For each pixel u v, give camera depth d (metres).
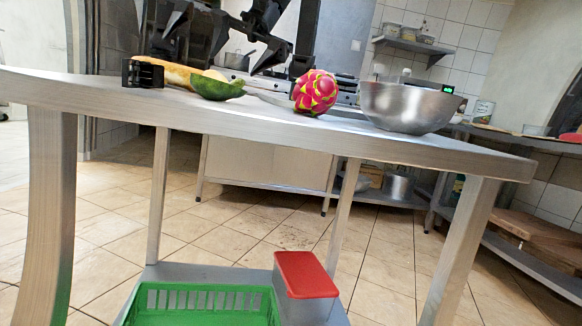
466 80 2.969
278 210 2.377
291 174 2.324
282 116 0.492
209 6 0.577
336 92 0.578
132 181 2.428
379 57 2.812
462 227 0.560
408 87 0.525
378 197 2.509
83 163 2.620
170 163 3.071
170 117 0.418
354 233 2.224
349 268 1.746
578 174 2.136
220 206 2.257
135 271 1.388
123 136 3.482
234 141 2.186
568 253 1.737
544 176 2.301
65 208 0.465
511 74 2.707
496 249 1.808
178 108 0.416
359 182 2.390
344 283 1.594
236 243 1.785
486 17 2.844
